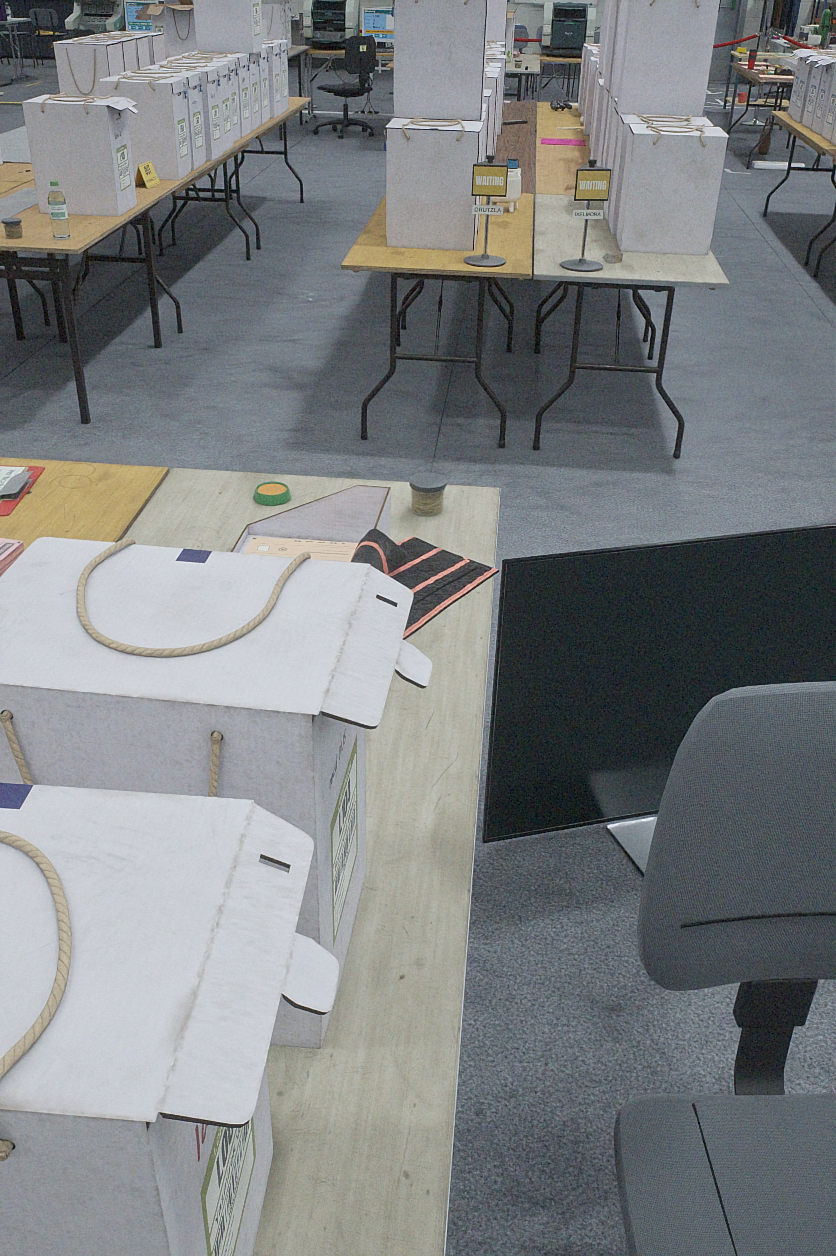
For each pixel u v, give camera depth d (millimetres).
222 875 721
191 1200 686
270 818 777
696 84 4398
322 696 895
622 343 5610
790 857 1201
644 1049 2004
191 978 649
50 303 5972
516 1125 1869
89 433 4424
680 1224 1219
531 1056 1986
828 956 1286
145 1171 595
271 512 2131
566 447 4420
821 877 1218
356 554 1718
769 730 1128
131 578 1052
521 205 4938
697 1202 1240
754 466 4301
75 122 4359
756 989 1357
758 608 2260
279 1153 1004
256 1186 925
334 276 6600
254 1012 646
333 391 4907
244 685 905
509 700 2212
